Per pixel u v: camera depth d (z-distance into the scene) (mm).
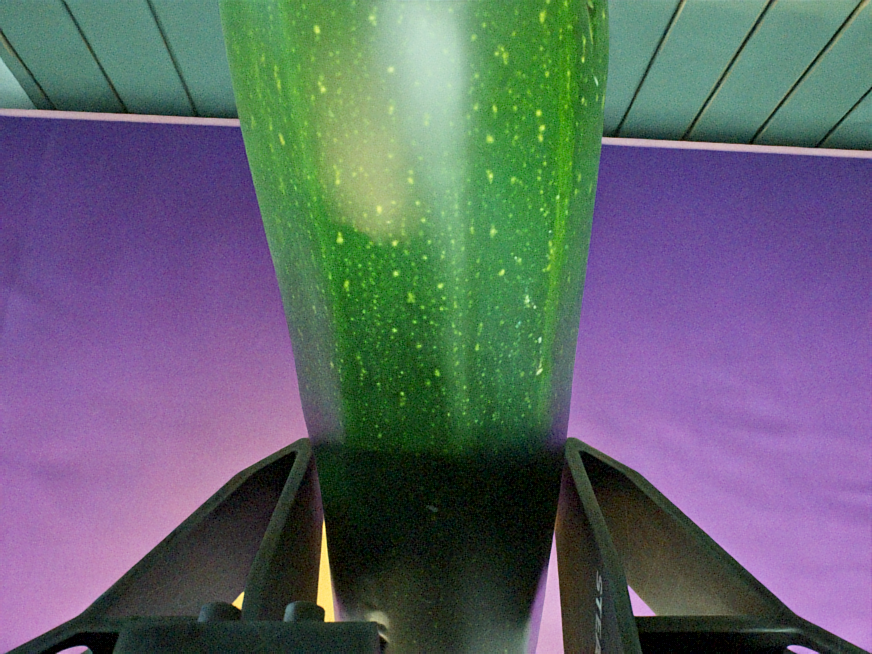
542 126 82
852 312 439
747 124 795
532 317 92
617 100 762
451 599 106
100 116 454
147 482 380
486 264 85
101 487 378
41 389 394
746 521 392
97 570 364
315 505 123
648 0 632
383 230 82
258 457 388
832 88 734
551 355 98
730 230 453
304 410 106
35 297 411
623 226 450
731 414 412
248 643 63
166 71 737
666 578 114
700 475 399
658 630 94
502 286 88
